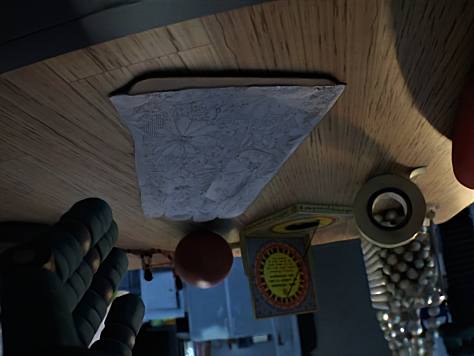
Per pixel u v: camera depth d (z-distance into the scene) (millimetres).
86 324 126
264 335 3513
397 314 421
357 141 232
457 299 2441
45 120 169
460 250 2510
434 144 250
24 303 73
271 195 321
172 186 264
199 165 233
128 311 153
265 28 130
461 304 2418
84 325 126
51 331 68
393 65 157
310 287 442
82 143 195
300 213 356
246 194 300
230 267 397
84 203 117
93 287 139
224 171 245
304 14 125
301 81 159
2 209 283
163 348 3730
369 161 268
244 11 121
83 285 119
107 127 183
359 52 147
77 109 164
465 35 140
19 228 317
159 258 574
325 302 5175
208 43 134
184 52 137
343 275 5227
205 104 168
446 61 157
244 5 97
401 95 183
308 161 255
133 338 147
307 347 4965
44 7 88
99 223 114
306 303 430
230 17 123
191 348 3858
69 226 105
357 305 5061
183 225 388
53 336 67
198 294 3711
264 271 417
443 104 196
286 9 122
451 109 202
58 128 178
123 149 208
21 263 86
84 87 150
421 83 173
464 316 2390
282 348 3634
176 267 385
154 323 3647
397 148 250
